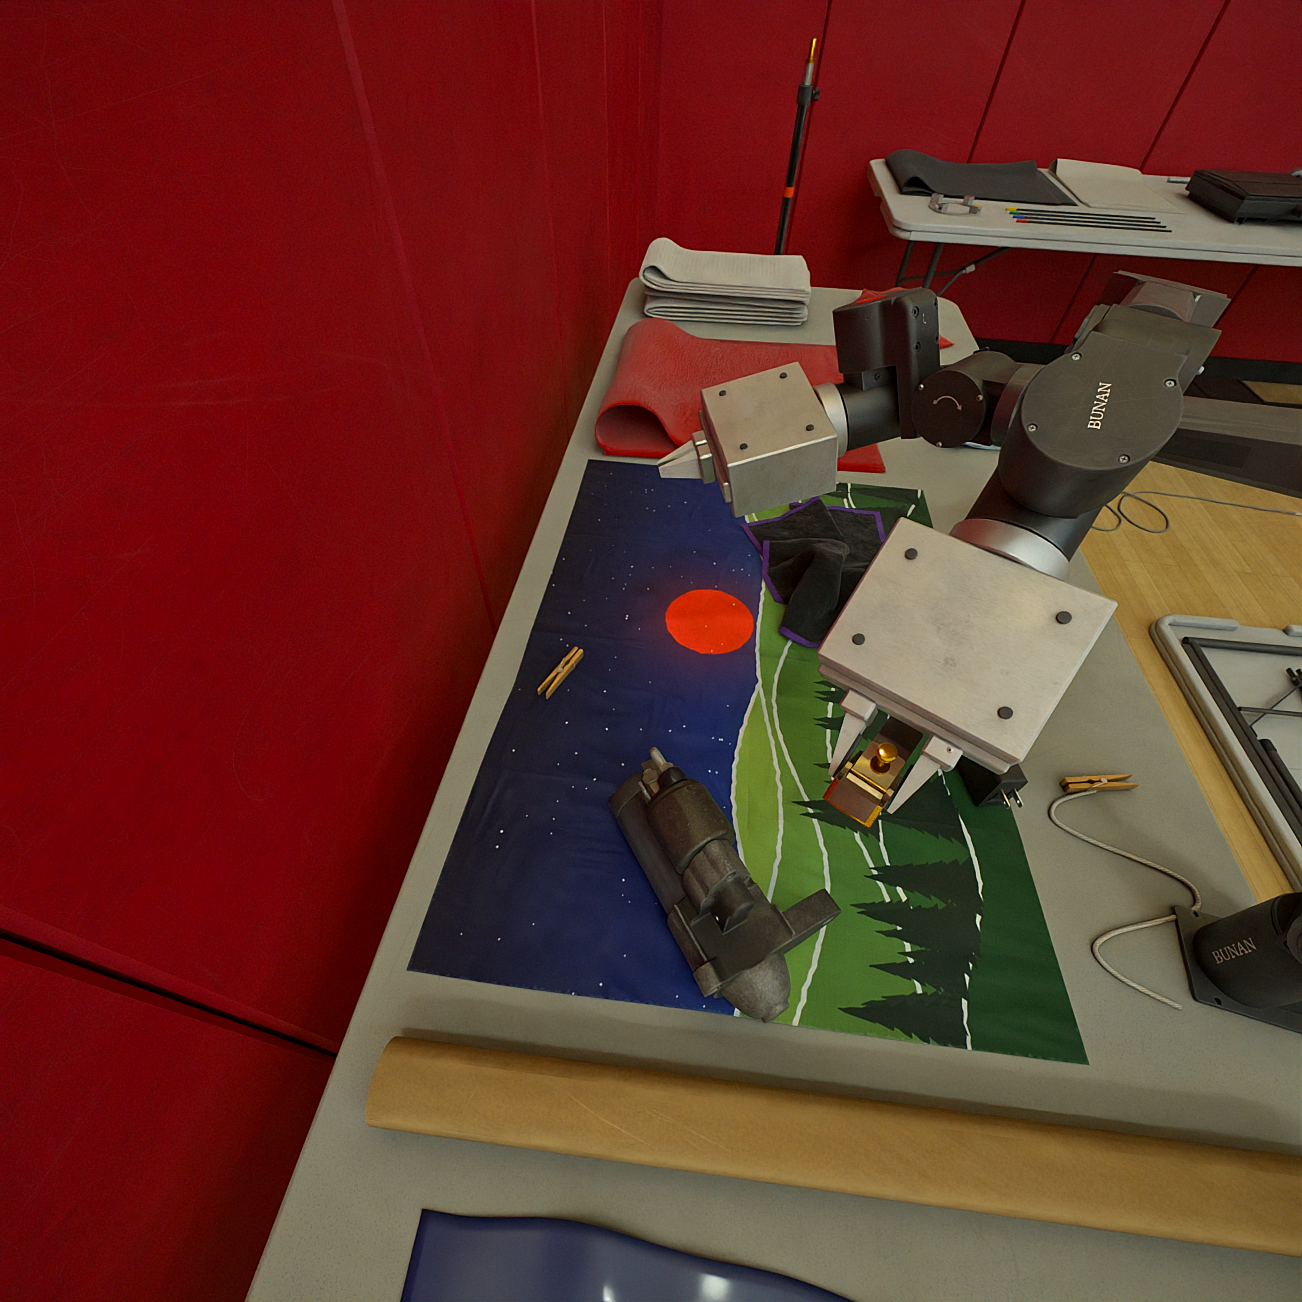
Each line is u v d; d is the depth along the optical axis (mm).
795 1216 406
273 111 412
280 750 494
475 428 831
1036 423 265
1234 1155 399
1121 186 2086
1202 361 296
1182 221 1859
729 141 2337
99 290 311
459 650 864
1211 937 501
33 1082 322
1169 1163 390
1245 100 2085
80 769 329
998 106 2172
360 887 653
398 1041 430
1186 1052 471
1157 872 561
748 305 1291
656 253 1264
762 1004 434
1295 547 2030
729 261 1311
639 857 513
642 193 2096
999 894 544
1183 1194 379
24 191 273
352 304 524
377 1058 456
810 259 2600
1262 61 2013
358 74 500
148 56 322
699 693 678
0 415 273
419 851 557
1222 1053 471
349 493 551
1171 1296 386
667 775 472
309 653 518
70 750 322
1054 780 619
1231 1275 393
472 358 795
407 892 533
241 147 389
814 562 746
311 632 518
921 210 1867
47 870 317
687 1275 384
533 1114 398
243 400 414
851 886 545
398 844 735
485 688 676
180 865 404
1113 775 612
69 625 314
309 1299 376
